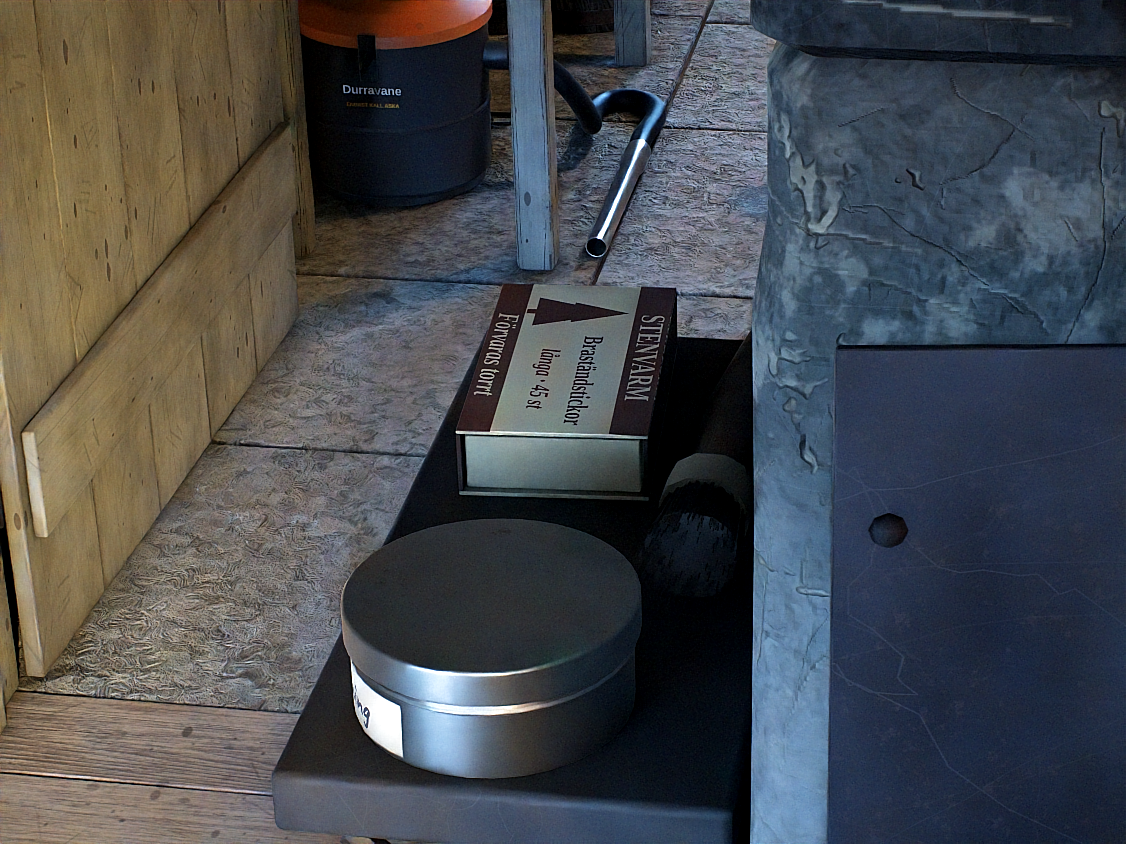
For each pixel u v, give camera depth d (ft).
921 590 1.865
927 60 2.116
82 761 9.873
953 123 2.119
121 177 10.648
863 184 2.154
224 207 11.655
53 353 10.132
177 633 10.609
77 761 9.874
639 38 15.700
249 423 12.109
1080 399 1.795
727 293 13.127
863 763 1.930
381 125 13.909
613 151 14.703
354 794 2.562
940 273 2.173
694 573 2.799
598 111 14.892
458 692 2.501
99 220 10.465
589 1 16.165
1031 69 2.103
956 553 1.851
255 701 10.180
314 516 11.369
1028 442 1.811
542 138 13.086
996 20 2.063
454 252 13.629
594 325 3.200
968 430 1.809
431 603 2.595
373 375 12.480
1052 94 2.096
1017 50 2.070
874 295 2.188
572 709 2.541
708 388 3.226
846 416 1.809
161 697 10.223
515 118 13.066
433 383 12.393
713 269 13.363
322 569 10.995
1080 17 2.051
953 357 1.786
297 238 13.565
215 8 11.521
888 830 1.955
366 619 2.574
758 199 14.073
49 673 10.388
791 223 2.188
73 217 10.218
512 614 2.574
